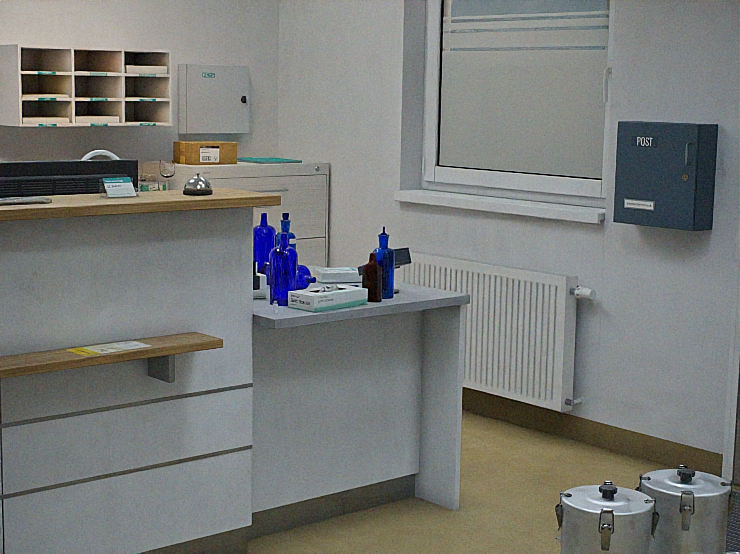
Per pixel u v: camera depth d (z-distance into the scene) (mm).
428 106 5973
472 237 5676
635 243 5012
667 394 4956
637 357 5050
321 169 6319
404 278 5896
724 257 4714
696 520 2280
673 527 2290
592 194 5290
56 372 3462
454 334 4335
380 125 6072
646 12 4885
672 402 4941
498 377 5499
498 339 5473
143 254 3592
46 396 3452
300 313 3886
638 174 4825
